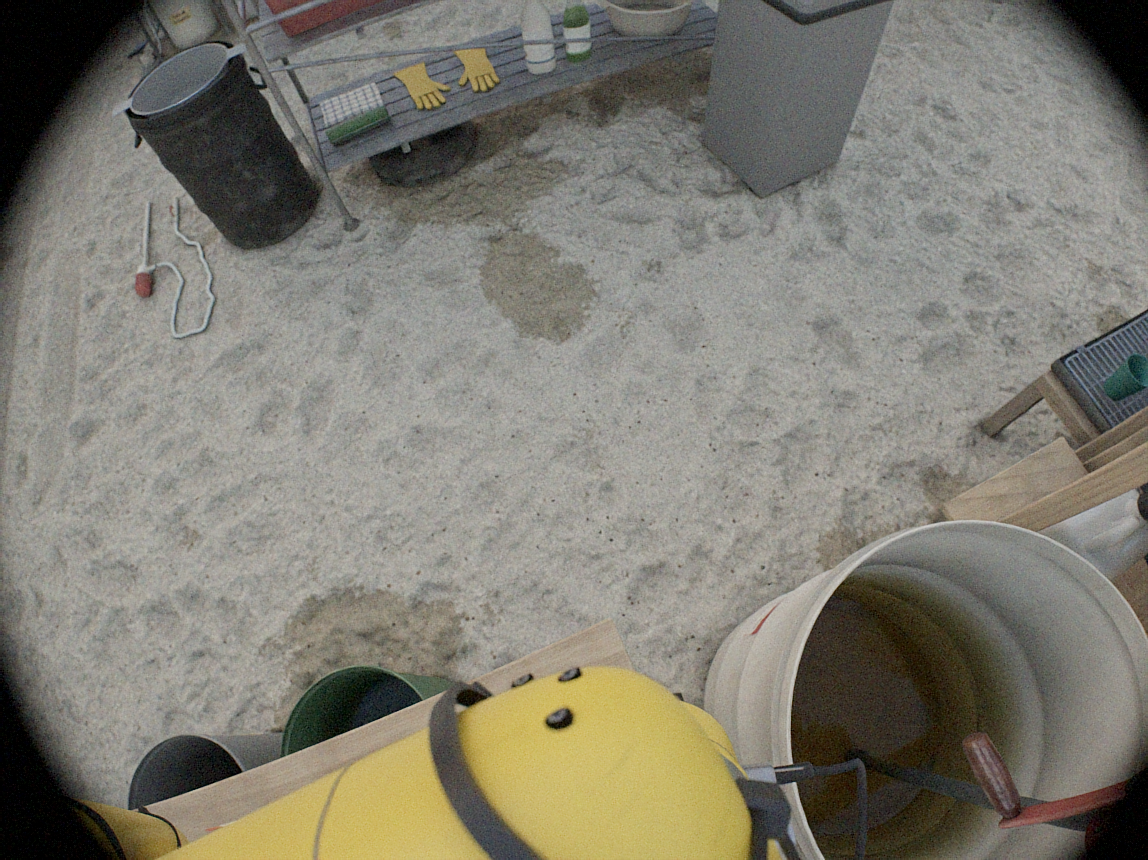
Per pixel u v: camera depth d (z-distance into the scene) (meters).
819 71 1.447
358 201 1.942
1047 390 1.212
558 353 1.634
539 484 1.475
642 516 1.424
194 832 0.527
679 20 1.815
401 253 1.826
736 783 0.120
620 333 1.650
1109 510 0.796
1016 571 0.719
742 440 1.492
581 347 1.638
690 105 2.047
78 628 1.376
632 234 1.799
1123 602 0.588
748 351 1.600
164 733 1.261
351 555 1.426
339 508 1.480
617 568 1.376
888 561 0.843
